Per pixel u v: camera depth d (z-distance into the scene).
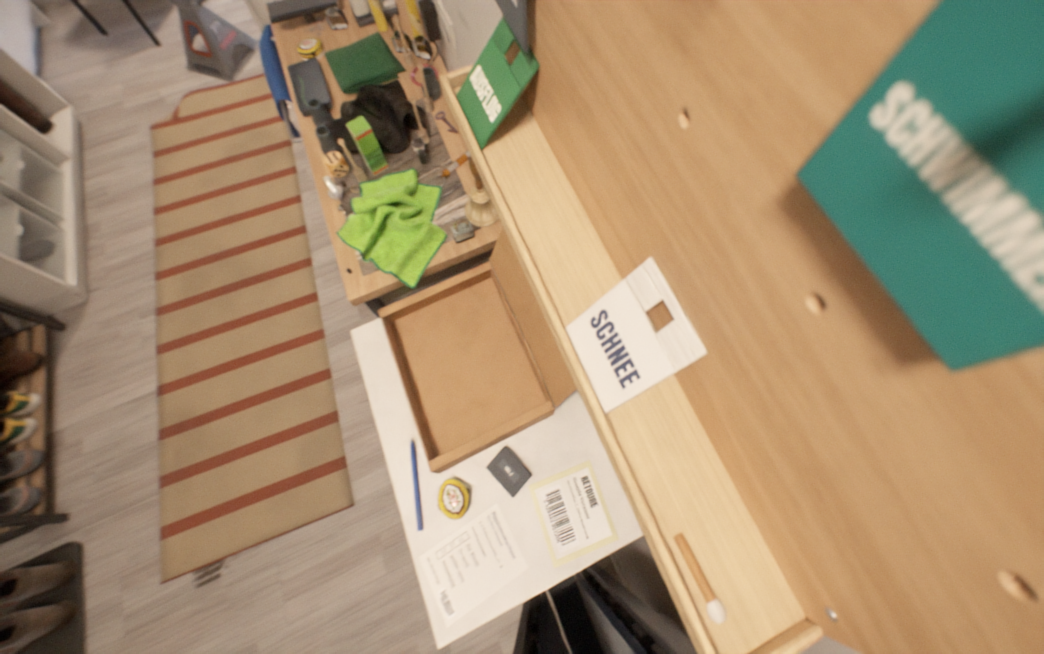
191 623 1.370
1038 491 0.136
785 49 0.163
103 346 1.709
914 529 0.187
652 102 0.256
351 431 1.581
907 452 0.176
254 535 1.456
